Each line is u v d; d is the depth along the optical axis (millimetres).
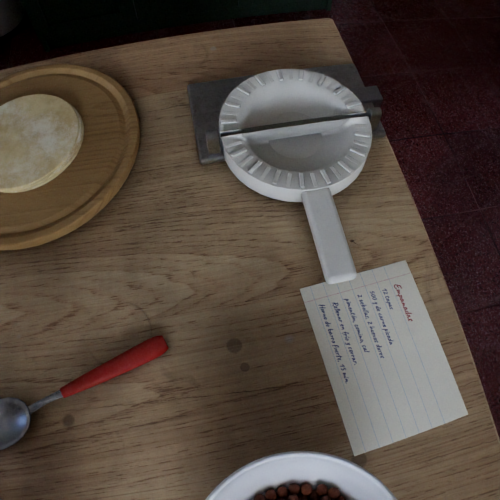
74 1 1436
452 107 1505
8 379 357
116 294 391
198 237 416
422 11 1739
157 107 483
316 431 345
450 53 1629
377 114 440
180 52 521
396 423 347
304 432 344
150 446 338
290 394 357
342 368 366
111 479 326
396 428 345
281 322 383
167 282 397
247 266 404
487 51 1646
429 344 374
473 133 1457
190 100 477
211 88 485
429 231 1292
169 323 381
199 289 394
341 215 427
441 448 338
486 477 327
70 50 1611
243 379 362
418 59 1606
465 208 1328
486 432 343
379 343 375
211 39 532
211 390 358
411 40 1653
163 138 464
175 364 366
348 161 418
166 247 411
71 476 326
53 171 411
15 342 370
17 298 388
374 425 346
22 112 442
